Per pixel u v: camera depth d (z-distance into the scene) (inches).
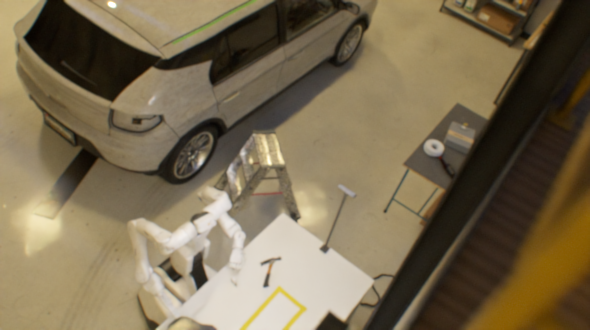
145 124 162.39
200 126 181.36
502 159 73.88
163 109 161.98
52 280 160.09
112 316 156.00
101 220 177.60
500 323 19.42
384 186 213.01
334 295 140.75
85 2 167.28
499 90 275.85
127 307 158.72
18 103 206.59
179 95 165.39
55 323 151.52
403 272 98.75
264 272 141.54
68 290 158.90
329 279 143.83
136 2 167.66
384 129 237.15
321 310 137.02
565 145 63.08
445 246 88.95
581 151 26.24
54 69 162.59
